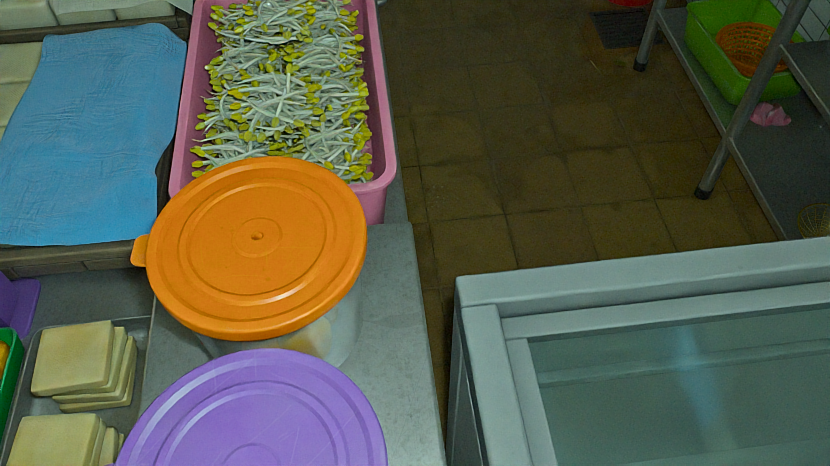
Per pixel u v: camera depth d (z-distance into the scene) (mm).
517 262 1632
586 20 2214
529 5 2269
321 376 362
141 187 650
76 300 649
